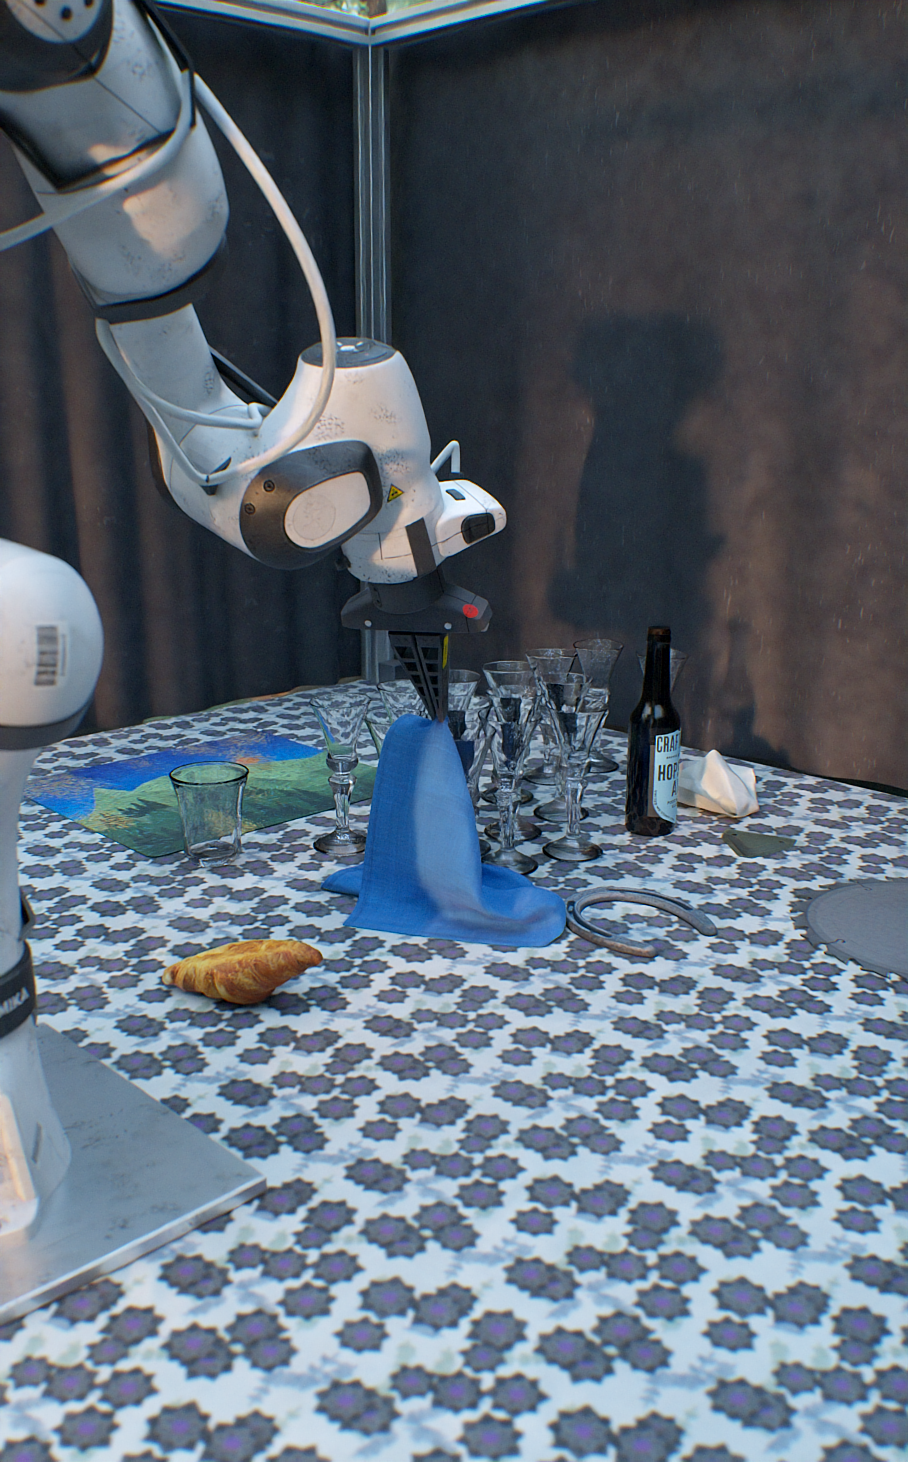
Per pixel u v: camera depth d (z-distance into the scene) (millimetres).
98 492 1744
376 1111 861
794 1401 607
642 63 1609
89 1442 582
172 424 950
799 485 1567
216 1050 940
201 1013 995
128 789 1544
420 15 1780
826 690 1582
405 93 1897
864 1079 900
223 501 904
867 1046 946
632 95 1629
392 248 1990
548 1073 908
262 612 1989
